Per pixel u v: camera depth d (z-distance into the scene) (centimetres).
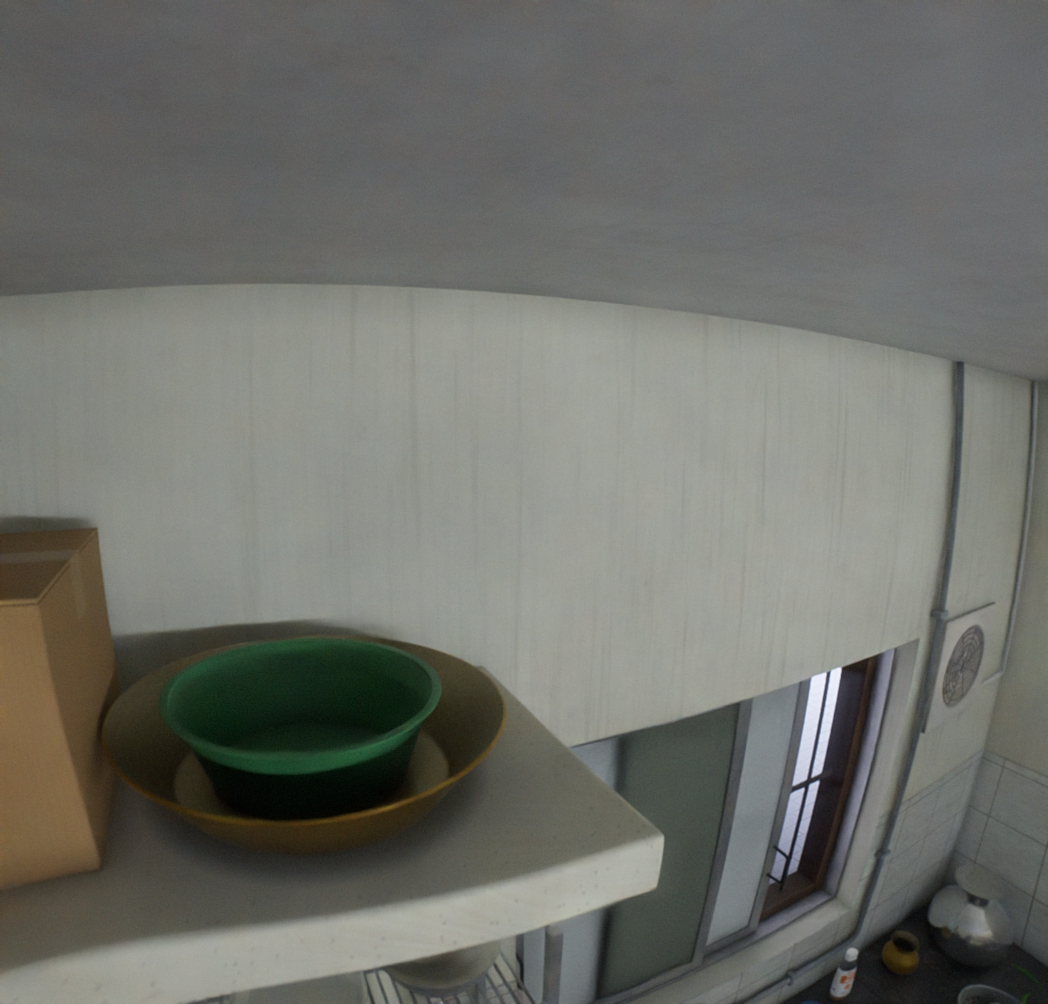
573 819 55.0
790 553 115.9
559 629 97.1
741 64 22.8
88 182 32.2
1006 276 50.8
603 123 30.8
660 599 104.3
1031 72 19.7
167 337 69.6
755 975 138.9
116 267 55.5
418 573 86.9
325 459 79.9
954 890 161.7
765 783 139.1
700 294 82.7
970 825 176.6
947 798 168.6
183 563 73.9
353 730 69.2
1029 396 157.6
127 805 50.0
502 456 89.7
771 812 142.4
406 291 81.2
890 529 129.4
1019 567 164.6
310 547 80.5
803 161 33.2
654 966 132.1
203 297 70.7
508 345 87.9
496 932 46.2
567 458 93.9
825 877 163.7
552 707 98.6
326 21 19.7
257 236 51.6
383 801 56.7
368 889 44.1
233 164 33.9
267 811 50.3
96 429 67.2
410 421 83.8
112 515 69.4
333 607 82.7
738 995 137.7
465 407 86.6
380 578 84.9
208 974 36.5
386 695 69.6
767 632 116.2
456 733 66.8
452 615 89.8
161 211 40.7
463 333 85.1
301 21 19.5
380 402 81.8
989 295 60.2
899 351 124.1
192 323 70.6
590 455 95.4
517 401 89.6
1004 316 70.6
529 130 32.1
